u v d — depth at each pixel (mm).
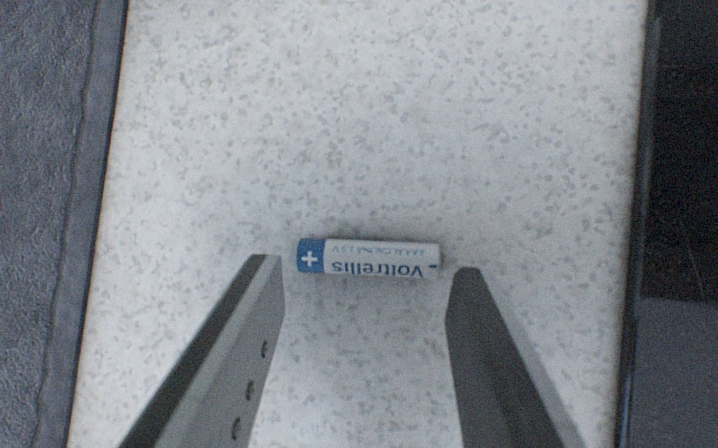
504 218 110
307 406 113
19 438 120
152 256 121
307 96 119
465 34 114
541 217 109
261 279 81
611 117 108
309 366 113
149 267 121
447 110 114
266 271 84
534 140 110
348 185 116
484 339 68
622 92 108
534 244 108
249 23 123
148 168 124
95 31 126
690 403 96
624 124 108
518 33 113
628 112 108
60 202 124
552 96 110
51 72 127
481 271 88
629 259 103
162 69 125
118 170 125
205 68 123
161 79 125
